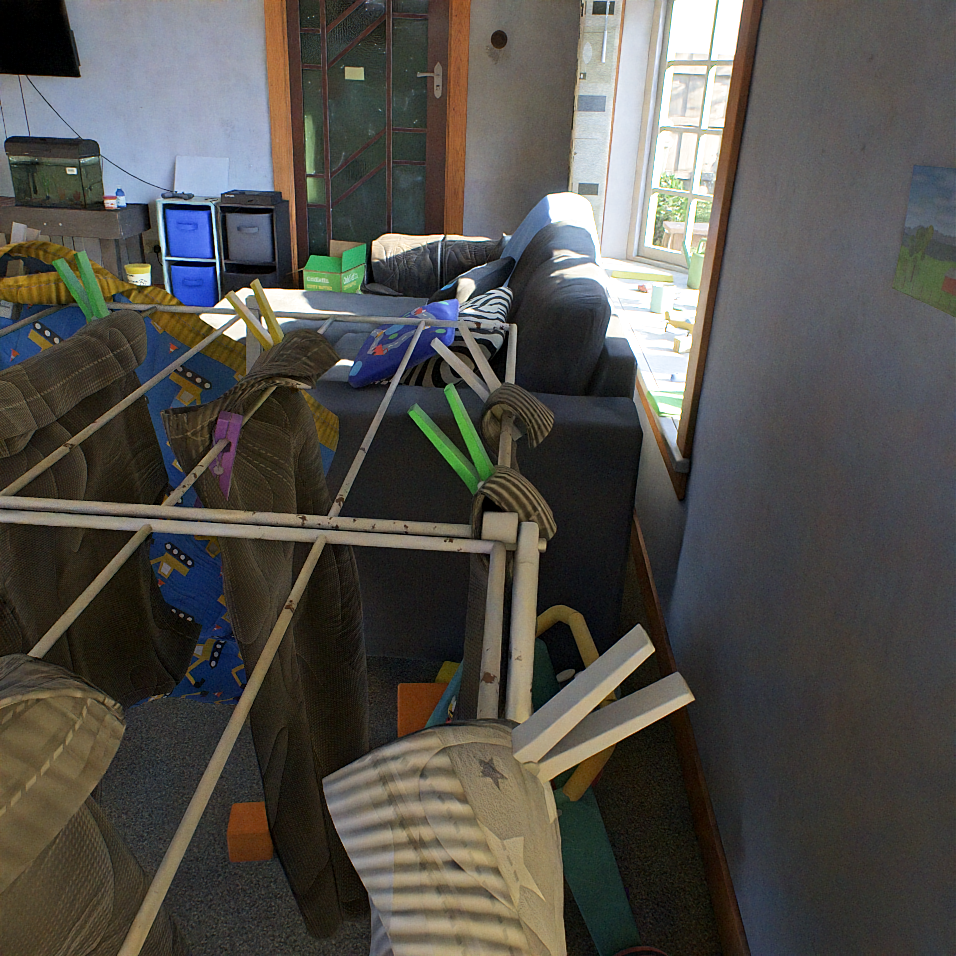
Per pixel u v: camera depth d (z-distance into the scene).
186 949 0.321
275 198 4.476
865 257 0.940
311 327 2.948
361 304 3.189
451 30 4.307
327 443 0.710
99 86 4.509
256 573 0.463
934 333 0.775
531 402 0.462
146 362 0.684
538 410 0.463
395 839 0.176
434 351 1.680
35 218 4.257
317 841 0.665
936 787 0.724
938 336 0.767
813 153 1.130
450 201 4.639
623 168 3.829
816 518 1.040
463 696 0.366
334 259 4.493
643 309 3.031
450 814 0.182
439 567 1.741
